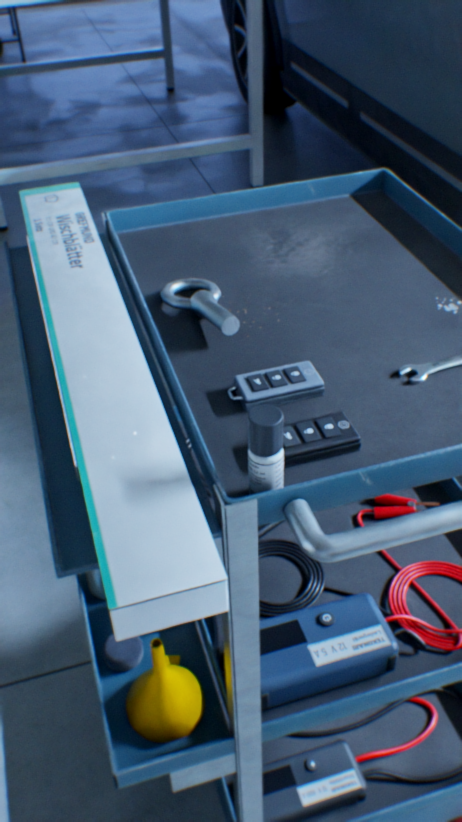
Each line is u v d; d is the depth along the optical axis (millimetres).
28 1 2470
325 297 835
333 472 620
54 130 3779
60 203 969
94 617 914
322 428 637
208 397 703
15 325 2374
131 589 491
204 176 3256
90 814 1219
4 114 4001
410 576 939
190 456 641
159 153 2901
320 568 955
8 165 3432
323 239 943
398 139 2508
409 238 938
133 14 5768
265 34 3453
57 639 1477
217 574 498
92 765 1281
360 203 1022
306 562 962
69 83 4404
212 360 749
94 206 3052
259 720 754
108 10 5908
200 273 887
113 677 850
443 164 2281
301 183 1014
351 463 627
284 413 681
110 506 549
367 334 775
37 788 1254
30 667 1431
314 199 1034
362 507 1039
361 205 1017
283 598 926
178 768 769
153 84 4333
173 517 539
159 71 4536
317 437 629
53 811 1225
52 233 902
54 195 989
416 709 1138
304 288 852
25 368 732
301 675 793
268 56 3487
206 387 715
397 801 1035
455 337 766
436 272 870
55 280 813
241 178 3225
